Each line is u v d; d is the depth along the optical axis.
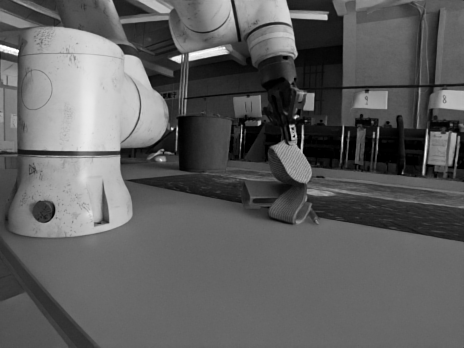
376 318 0.174
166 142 3.128
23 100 0.293
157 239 0.325
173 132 3.213
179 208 0.497
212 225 0.401
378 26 2.743
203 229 0.379
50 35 0.281
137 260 0.260
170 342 0.147
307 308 0.190
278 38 0.442
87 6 0.463
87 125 0.319
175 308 0.183
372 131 2.021
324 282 0.232
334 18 3.369
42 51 0.281
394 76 2.706
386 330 0.160
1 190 0.537
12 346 0.737
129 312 0.173
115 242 0.302
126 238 0.319
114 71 0.347
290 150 0.481
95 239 0.305
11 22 3.422
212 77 5.897
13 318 0.857
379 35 2.749
